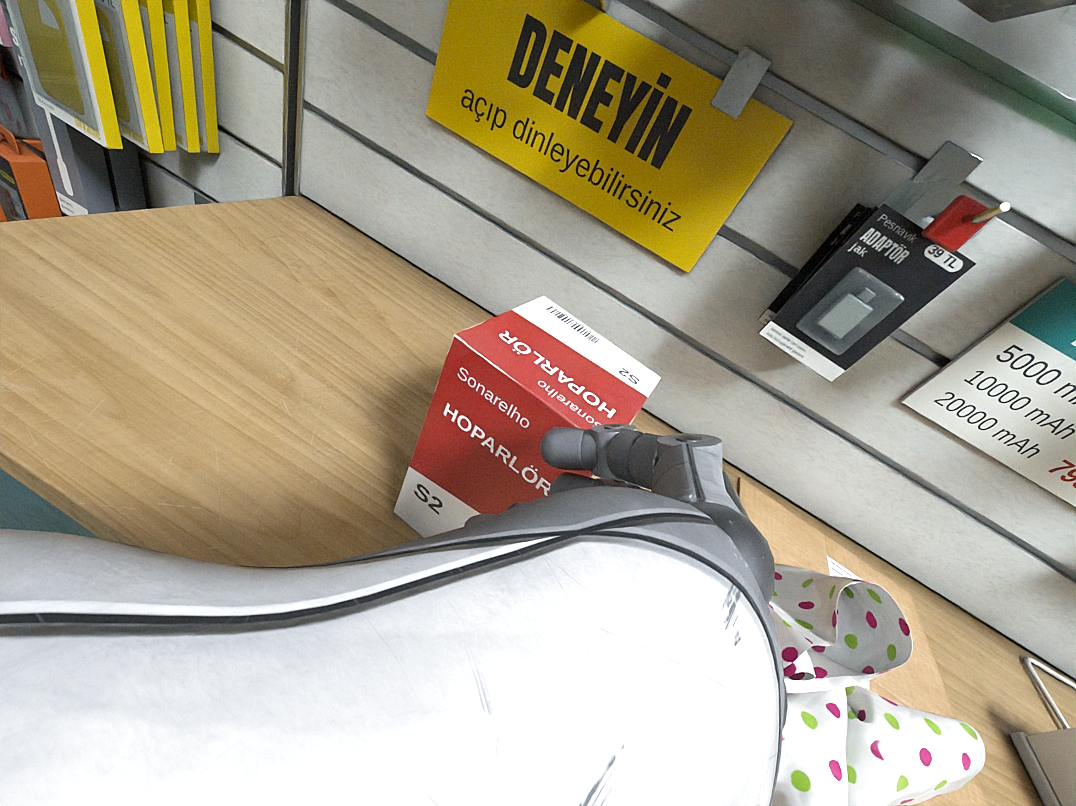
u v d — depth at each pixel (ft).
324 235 1.528
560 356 0.666
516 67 1.165
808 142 1.034
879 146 1.013
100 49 1.222
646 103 1.099
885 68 0.927
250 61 1.458
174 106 1.493
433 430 0.697
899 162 0.995
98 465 0.710
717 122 1.065
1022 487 1.237
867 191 1.039
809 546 1.381
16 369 0.764
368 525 0.830
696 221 1.190
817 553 1.372
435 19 1.194
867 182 1.031
